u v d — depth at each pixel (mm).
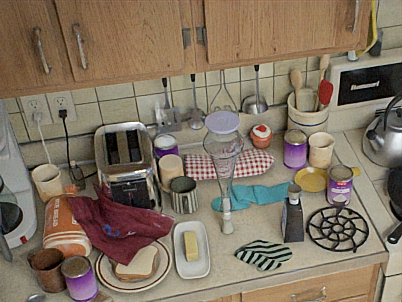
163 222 1905
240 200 1990
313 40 1681
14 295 1751
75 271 1670
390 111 2120
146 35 1547
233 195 2022
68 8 1455
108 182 1813
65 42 1508
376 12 2046
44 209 1975
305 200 2017
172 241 1891
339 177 1931
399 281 1980
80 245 1788
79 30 1496
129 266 1775
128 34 1533
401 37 2137
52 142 2038
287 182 2067
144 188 1843
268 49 1663
